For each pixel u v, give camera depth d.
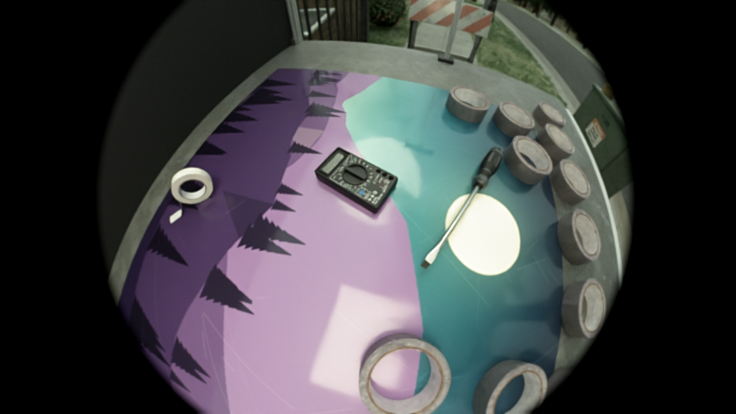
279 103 0.452
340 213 0.304
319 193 0.322
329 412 0.168
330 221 0.297
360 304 0.240
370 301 0.242
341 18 1.480
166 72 0.286
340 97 0.456
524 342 0.198
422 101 0.449
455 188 0.325
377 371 0.197
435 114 0.424
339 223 0.296
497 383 0.151
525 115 0.395
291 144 0.378
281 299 0.241
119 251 0.254
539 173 0.297
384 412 0.145
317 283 0.253
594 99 0.752
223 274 0.253
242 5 0.386
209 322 0.216
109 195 0.226
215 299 0.233
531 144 0.344
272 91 0.485
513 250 0.269
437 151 0.367
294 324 0.225
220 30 0.371
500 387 0.146
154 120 0.304
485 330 0.215
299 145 0.376
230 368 0.186
